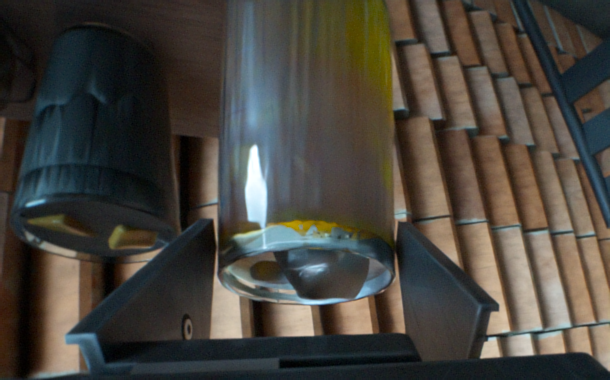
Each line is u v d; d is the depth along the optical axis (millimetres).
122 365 52
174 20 191
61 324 306
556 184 687
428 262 99
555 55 822
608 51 398
